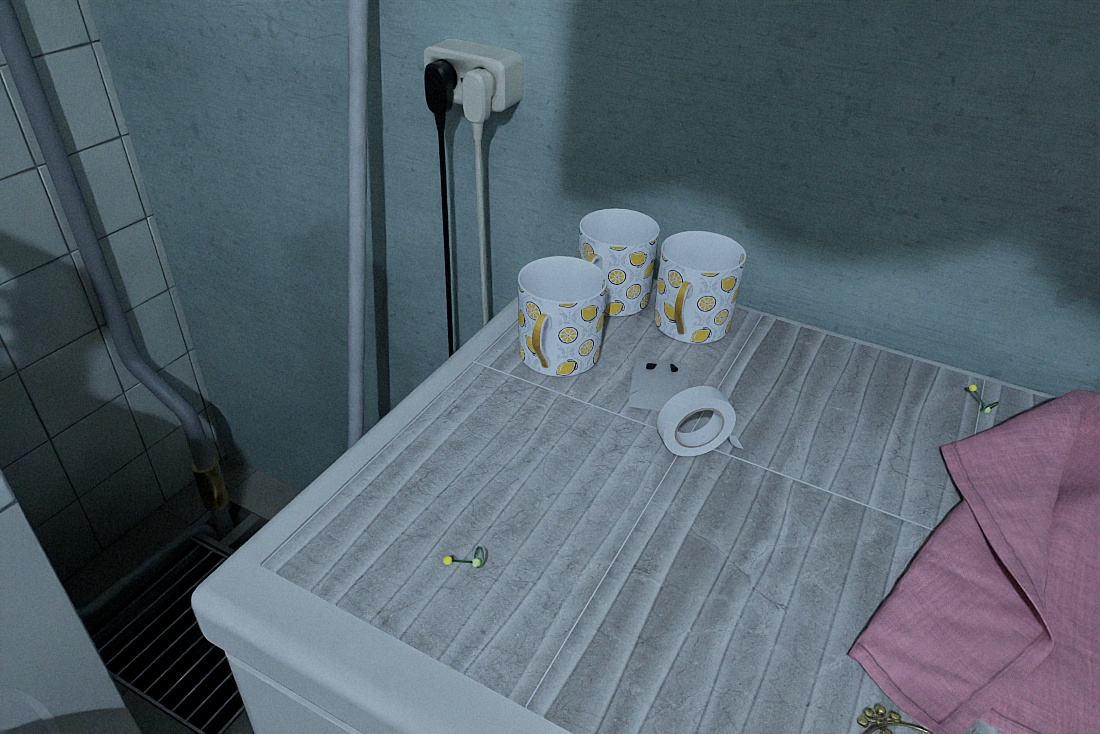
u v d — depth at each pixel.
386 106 1.087
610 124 0.939
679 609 0.543
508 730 0.475
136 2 1.214
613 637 0.524
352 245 1.078
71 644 0.886
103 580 1.571
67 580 1.569
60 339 1.398
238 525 1.690
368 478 0.632
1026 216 0.779
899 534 0.602
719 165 0.901
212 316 1.573
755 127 0.859
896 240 0.850
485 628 0.527
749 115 0.855
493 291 1.172
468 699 0.490
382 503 0.611
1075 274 0.785
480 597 0.546
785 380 0.748
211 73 1.216
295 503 0.614
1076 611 0.551
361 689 0.496
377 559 0.569
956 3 0.716
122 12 1.240
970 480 0.635
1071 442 0.643
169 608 1.527
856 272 0.890
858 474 0.651
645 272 0.799
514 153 1.026
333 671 0.505
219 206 1.378
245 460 1.825
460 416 0.694
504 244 1.114
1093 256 0.770
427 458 0.652
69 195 1.291
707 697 0.493
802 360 0.773
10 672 0.829
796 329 0.816
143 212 1.463
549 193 1.032
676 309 0.732
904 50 0.754
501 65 0.919
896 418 0.709
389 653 0.513
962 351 0.879
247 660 0.550
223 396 1.718
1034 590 0.546
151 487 1.686
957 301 0.853
